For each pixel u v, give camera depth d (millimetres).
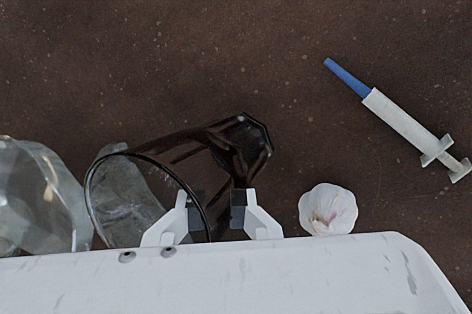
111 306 93
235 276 108
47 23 293
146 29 260
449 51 193
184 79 265
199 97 267
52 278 98
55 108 333
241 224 162
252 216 151
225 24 235
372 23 201
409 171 229
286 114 245
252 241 125
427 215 237
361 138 232
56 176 376
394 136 223
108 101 304
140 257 109
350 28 207
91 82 302
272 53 231
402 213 243
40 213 418
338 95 226
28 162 384
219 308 97
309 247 126
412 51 199
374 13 199
